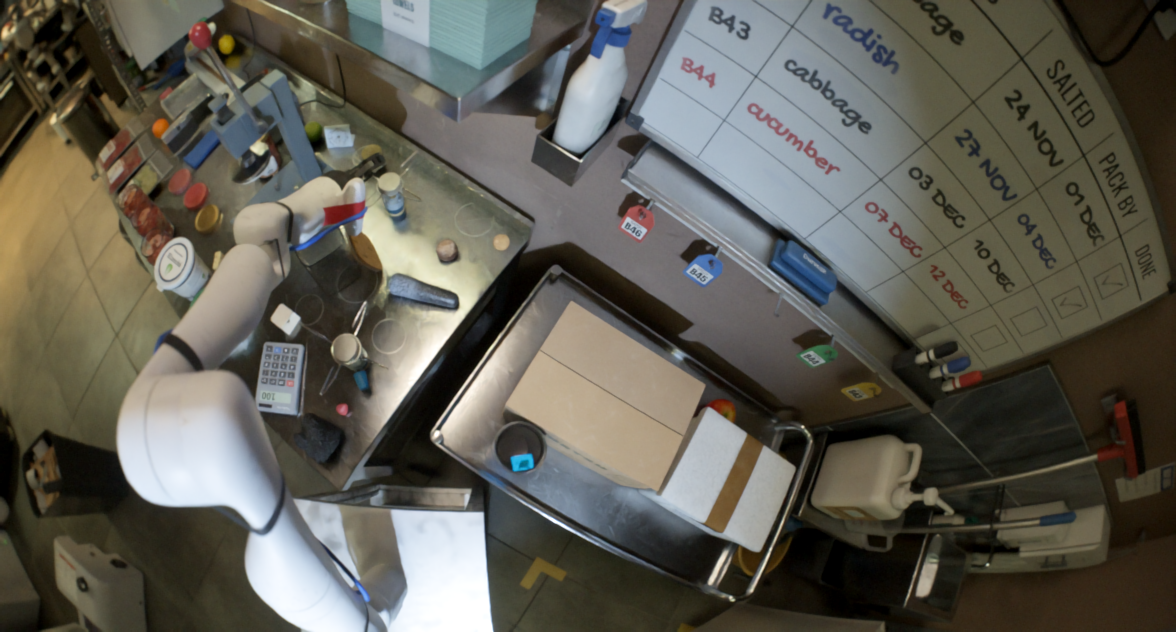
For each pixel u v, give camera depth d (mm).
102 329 1046
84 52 801
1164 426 234
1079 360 367
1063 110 204
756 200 561
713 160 548
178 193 699
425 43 375
